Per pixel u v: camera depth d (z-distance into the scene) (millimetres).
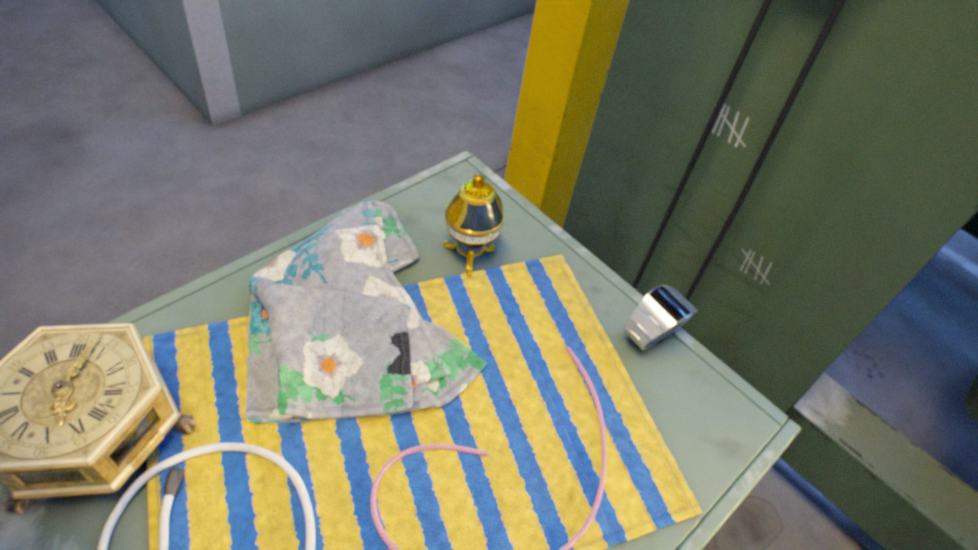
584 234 1568
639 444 594
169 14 1969
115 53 2339
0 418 466
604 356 652
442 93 2458
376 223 705
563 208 1178
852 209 1048
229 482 521
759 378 1365
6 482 463
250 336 603
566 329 668
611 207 1457
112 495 506
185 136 2111
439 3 2523
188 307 626
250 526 502
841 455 1364
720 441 613
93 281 1706
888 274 1054
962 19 826
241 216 1923
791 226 1144
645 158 1318
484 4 2702
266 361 587
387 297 631
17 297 1644
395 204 755
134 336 517
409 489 538
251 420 549
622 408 616
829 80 982
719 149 1180
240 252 1836
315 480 532
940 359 1944
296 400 550
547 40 918
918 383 1873
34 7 2451
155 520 495
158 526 493
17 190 1868
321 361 582
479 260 717
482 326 655
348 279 627
